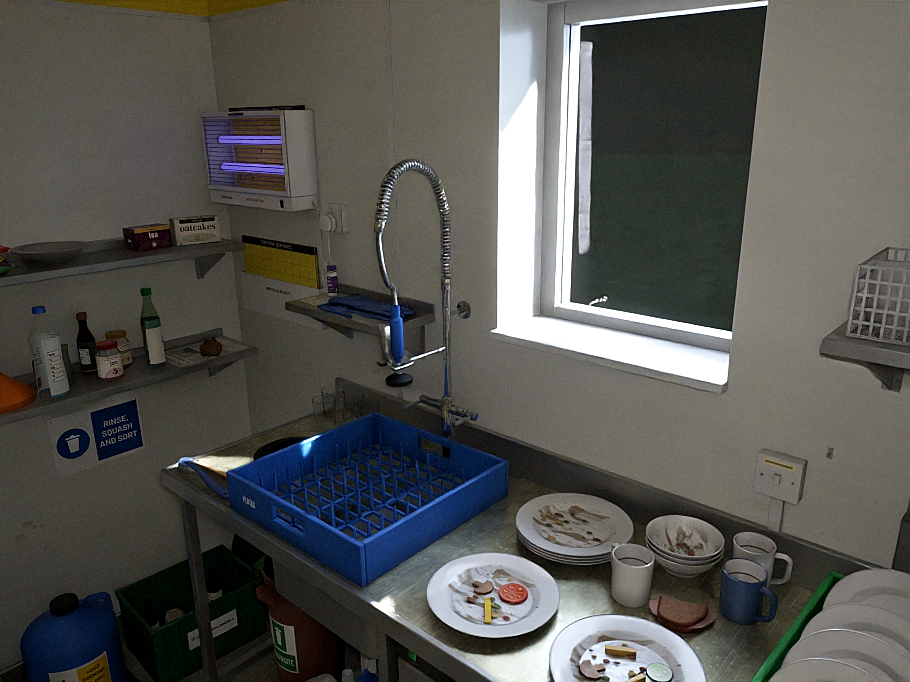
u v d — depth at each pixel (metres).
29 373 2.223
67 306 2.278
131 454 2.533
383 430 2.083
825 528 1.414
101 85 2.229
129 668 2.484
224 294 2.689
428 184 1.925
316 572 1.522
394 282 2.104
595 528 1.621
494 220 1.800
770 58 1.288
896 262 1.107
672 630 1.334
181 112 2.435
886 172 1.207
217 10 2.402
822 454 1.385
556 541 1.573
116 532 2.547
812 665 0.987
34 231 2.166
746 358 1.443
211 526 2.842
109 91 2.250
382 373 2.241
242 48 2.349
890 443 1.299
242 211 2.570
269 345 2.653
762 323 1.406
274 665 2.490
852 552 1.389
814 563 1.424
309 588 1.741
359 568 1.454
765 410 1.441
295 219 2.366
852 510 1.371
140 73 2.310
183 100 2.432
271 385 2.708
